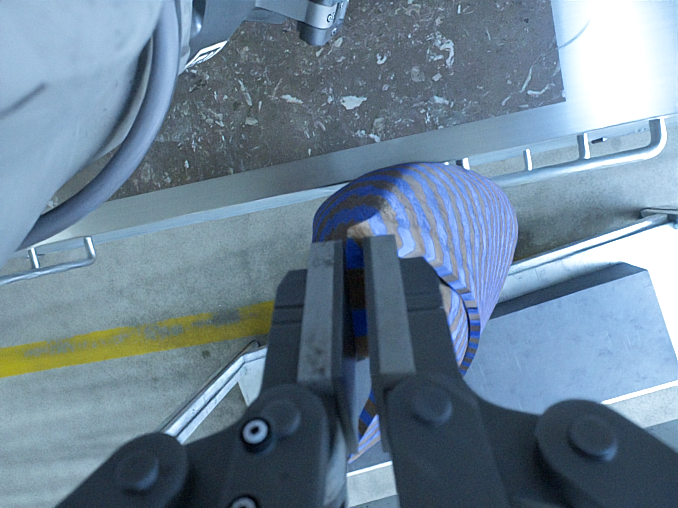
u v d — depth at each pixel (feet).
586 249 3.477
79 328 4.567
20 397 4.740
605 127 1.058
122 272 4.442
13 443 4.814
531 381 3.274
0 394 4.764
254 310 4.327
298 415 0.211
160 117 0.390
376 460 3.483
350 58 1.102
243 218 4.236
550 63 1.050
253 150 1.156
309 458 0.197
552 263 3.483
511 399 3.306
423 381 0.219
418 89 1.091
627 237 3.398
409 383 0.219
